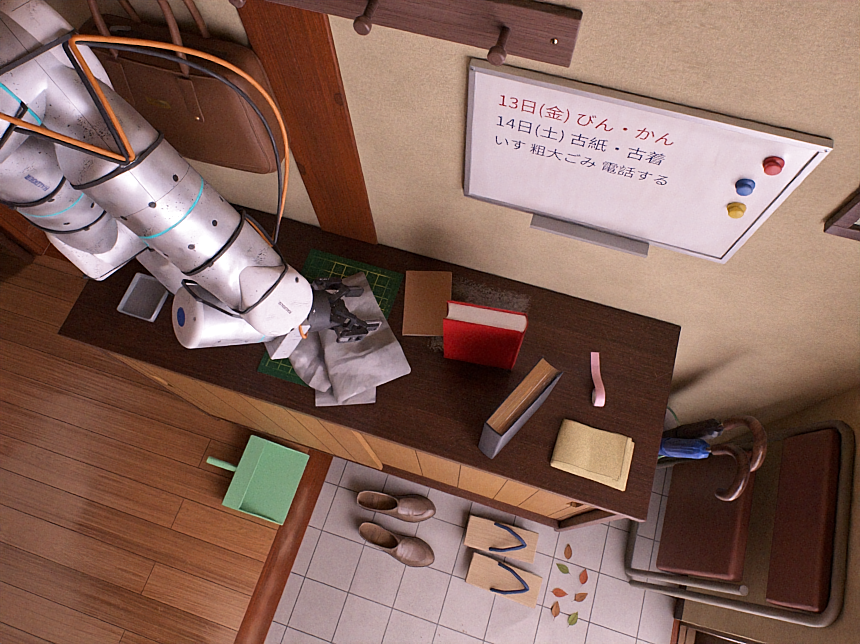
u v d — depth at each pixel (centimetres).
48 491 203.3
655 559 192.3
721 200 85.1
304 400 120.9
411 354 124.1
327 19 78.0
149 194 64.5
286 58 86.8
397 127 94.7
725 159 77.8
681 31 64.4
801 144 71.3
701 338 128.0
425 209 114.8
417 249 131.3
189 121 90.1
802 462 129.6
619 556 192.9
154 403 214.0
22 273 234.4
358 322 110.7
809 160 73.6
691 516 159.1
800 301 103.8
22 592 191.7
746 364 132.6
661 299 118.1
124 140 60.0
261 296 78.8
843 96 65.4
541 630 185.5
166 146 66.0
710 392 153.6
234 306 80.5
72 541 197.2
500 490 165.1
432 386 121.5
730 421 128.8
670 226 94.2
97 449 208.3
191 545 196.0
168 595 190.6
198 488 202.7
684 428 147.3
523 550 189.8
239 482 196.9
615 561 192.4
